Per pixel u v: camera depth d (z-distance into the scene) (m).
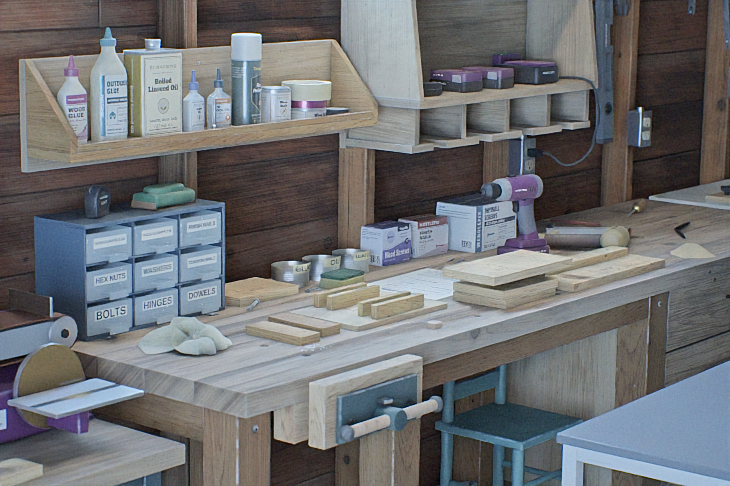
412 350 3.360
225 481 3.110
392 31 3.967
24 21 3.457
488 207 4.332
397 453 3.448
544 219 4.791
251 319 3.565
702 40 5.583
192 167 3.747
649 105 5.379
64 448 3.011
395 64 3.974
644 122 5.092
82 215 3.427
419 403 3.226
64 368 3.071
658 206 5.075
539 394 4.506
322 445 3.088
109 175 3.683
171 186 3.539
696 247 4.319
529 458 4.555
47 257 3.398
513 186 4.075
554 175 5.019
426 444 4.697
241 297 3.683
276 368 3.178
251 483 3.120
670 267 4.171
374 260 4.136
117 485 2.980
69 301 3.372
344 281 3.848
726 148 5.616
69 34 3.551
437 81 4.200
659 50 5.382
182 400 3.111
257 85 3.708
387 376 3.203
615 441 3.436
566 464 3.491
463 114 4.113
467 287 3.754
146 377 3.166
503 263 3.799
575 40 4.526
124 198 3.726
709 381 3.899
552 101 4.585
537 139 4.924
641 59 5.307
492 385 4.339
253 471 3.120
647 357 4.178
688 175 5.627
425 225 4.242
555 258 3.864
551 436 4.150
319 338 3.381
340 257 3.981
